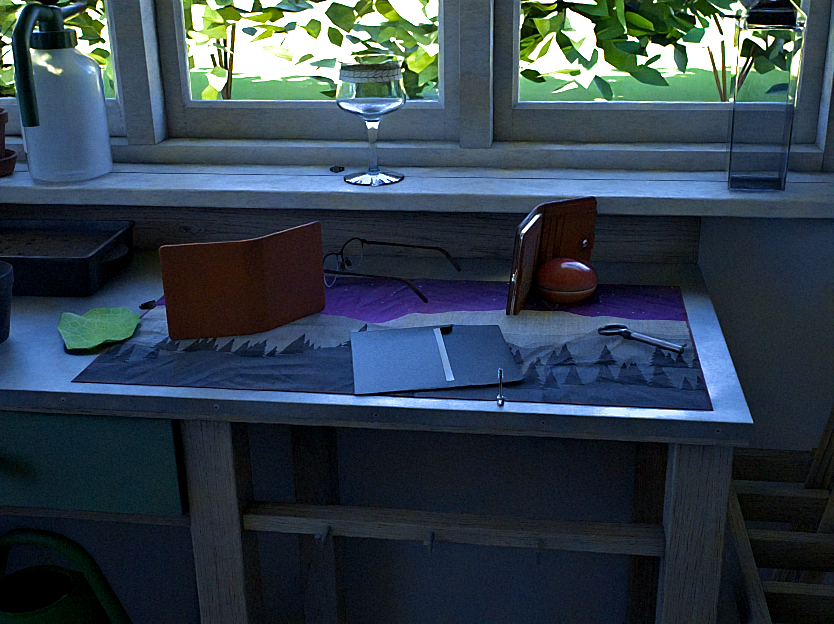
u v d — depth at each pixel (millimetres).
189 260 1118
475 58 1409
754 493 1272
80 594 1430
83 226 1420
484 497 1580
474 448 1553
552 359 1080
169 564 1710
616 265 1366
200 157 1515
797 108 1425
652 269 1348
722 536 1009
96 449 1067
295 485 1521
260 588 1169
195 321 1143
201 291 1132
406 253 1418
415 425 991
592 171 1424
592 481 1544
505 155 1450
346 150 1480
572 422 965
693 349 1097
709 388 1009
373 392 1010
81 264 1268
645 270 1345
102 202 1399
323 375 1054
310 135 1535
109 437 1059
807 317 1409
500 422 975
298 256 1177
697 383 1018
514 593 1634
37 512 1129
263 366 1078
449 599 1655
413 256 1419
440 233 1401
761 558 1189
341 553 1604
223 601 1123
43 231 1427
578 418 963
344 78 1336
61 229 1424
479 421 978
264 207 1369
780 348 1430
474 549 1616
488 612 1654
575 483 1550
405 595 1665
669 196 1292
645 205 1296
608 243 1373
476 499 1583
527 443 1537
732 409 966
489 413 974
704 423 946
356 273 1258
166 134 1557
